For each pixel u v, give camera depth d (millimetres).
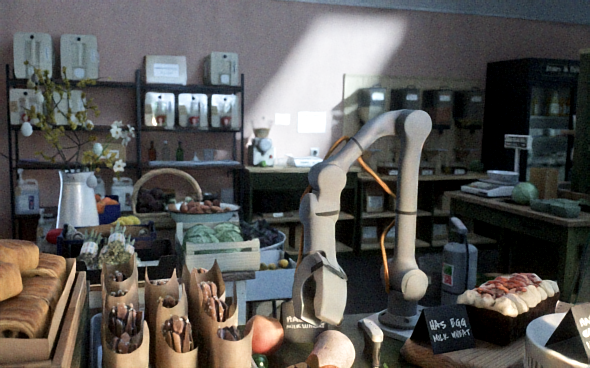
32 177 5127
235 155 5603
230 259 2322
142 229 2744
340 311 1109
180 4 5321
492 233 6163
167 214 3121
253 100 5632
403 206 1273
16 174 5046
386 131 1254
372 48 5937
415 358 1121
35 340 671
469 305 1165
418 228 6084
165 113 4970
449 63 6221
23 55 4632
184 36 5366
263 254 3258
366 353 1164
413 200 1272
